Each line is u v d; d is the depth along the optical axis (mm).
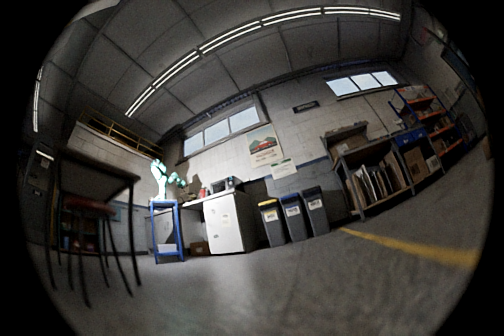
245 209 2187
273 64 2893
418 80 1686
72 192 626
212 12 1459
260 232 2321
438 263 112
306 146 2462
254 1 1369
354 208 1895
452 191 354
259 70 3012
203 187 2999
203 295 501
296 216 1821
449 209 255
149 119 3438
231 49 2351
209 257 1806
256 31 1731
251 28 1681
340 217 1943
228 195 2038
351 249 681
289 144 2588
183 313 318
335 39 2167
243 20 1753
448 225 187
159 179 1926
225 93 3486
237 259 1402
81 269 188
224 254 1959
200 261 1515
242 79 3183
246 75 3091
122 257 1602
